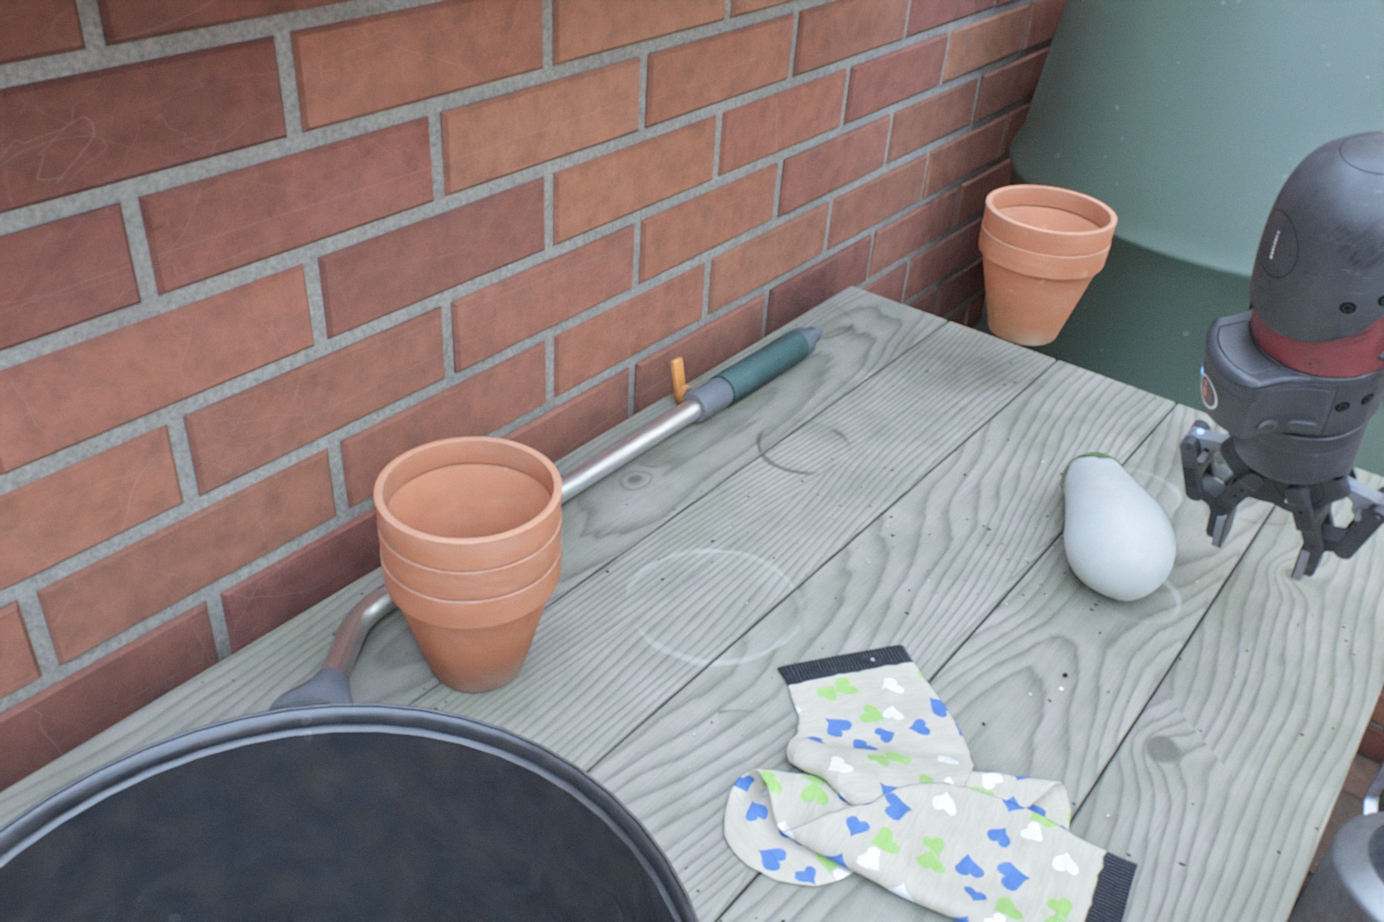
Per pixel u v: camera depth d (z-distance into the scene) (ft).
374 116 2.421
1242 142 3.576
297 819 1.800
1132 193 3.841
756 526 3.026
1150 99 3.731
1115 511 2.766
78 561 2.269
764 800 2.260
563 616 2.701
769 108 3.552
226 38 2.099
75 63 1.910
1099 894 2.151
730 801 2.278
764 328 4.076
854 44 3.798
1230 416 2.394
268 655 2.544
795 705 2.503
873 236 4.477
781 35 3.451
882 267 4.616
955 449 3.400
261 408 2.463
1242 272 3.685
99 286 2.075
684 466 3.234
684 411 3.329
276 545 2.647
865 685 2.561
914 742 2.432
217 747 1.695
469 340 2.888
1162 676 2.657
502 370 3.032
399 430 2.817
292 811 1.790
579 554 2.891
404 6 2.376
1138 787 2.377
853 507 3.120
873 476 3.246
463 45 2.521
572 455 3.247
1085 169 3.981
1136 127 3.788
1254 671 2.681
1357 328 2.131
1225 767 2.435
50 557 2.207
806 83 3.679
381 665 2.539
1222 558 3.028
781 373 3.692
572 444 3.402
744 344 3.979
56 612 2.263
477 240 2.779
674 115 3.193
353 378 2.634
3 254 1.921
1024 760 2.420
